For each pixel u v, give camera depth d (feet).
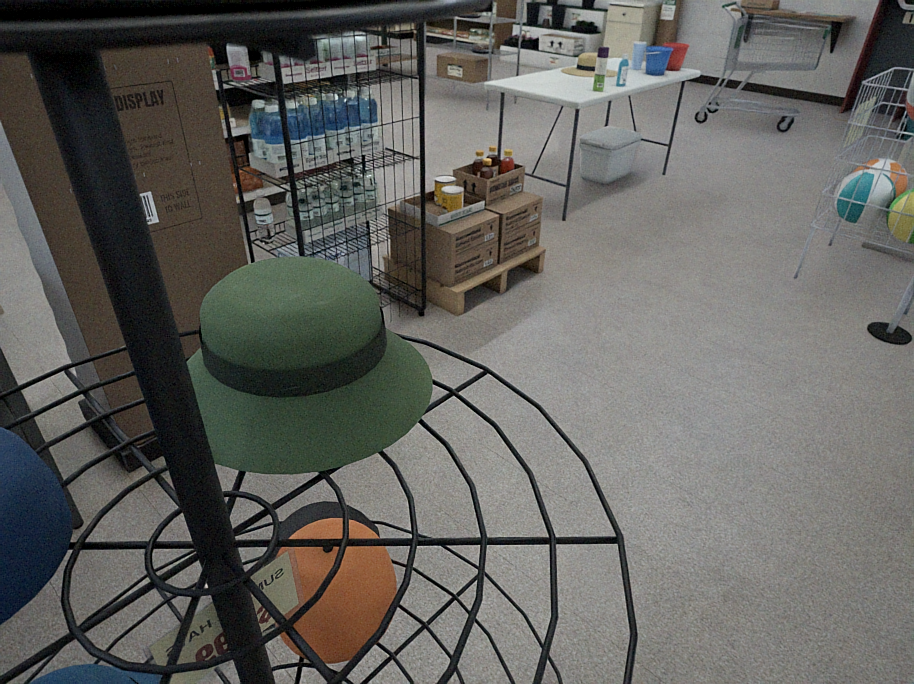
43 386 7.632
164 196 5.596
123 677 2.246
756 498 6.401
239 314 1.824
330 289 1.948
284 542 1.658
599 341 8.834
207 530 1.555
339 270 2.054
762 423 7.411
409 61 28.042
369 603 2.639
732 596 5.429
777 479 6.638
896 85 21.046
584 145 14.284
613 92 11.719
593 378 8.082
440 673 4.792
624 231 12.221
